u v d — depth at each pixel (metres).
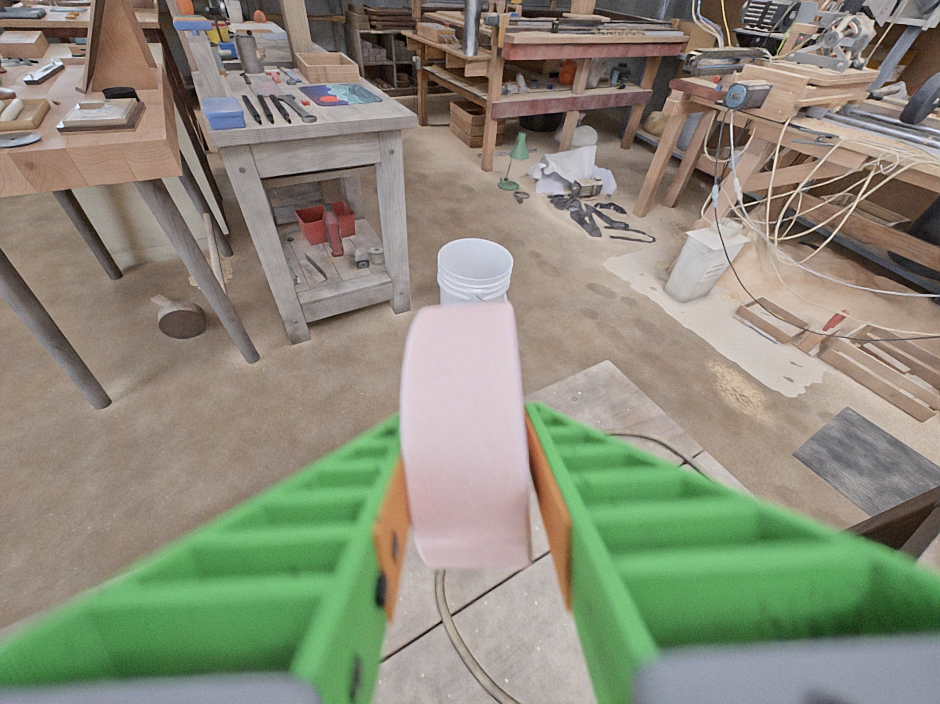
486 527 0.077
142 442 1.276
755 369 1.696
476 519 0.076
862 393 1.633
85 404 1.364
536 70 3.601
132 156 0.944
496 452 0.073
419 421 0.076
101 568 1.017
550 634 0.275
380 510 0.061
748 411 1.526
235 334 1.429
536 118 3.849
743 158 1.822
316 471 0.074
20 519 1.088
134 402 1.382
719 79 1.628
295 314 1.534
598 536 0.050
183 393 1.423
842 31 1.481
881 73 2.088
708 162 2.534
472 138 3.422
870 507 1.268
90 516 1.105
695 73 1.486
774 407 1.549
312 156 1.197
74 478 1.179
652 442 0.394
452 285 1.481
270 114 1.090
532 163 3.309
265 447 1.290
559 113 3.848
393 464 0.074
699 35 3.145
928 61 2.192
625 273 2.176
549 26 2.607
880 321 1.855
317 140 1.175
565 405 0.421
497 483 0.073
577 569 0.054
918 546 0.360
